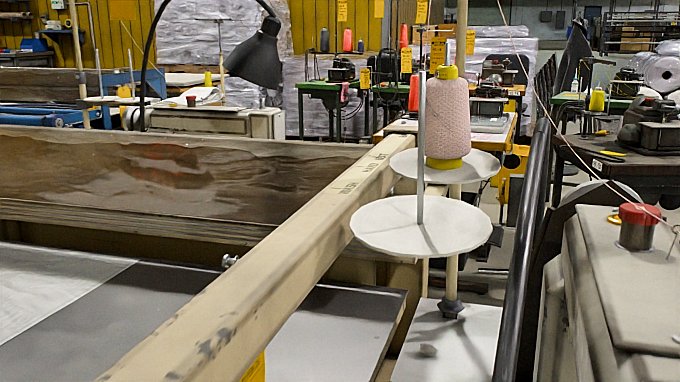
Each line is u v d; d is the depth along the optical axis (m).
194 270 1.155
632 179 2.229
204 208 1.157
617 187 0.661
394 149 0.853
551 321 0.588
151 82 2.516
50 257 1.221
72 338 0.908
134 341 0.899
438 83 0.639
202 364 0.329
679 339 0.346
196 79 5.130
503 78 4.779
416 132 0.965
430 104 0.649
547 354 0.599
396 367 0.793
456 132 0.649
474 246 0.493
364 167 0.749
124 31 7.942
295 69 6.074
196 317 0.371
